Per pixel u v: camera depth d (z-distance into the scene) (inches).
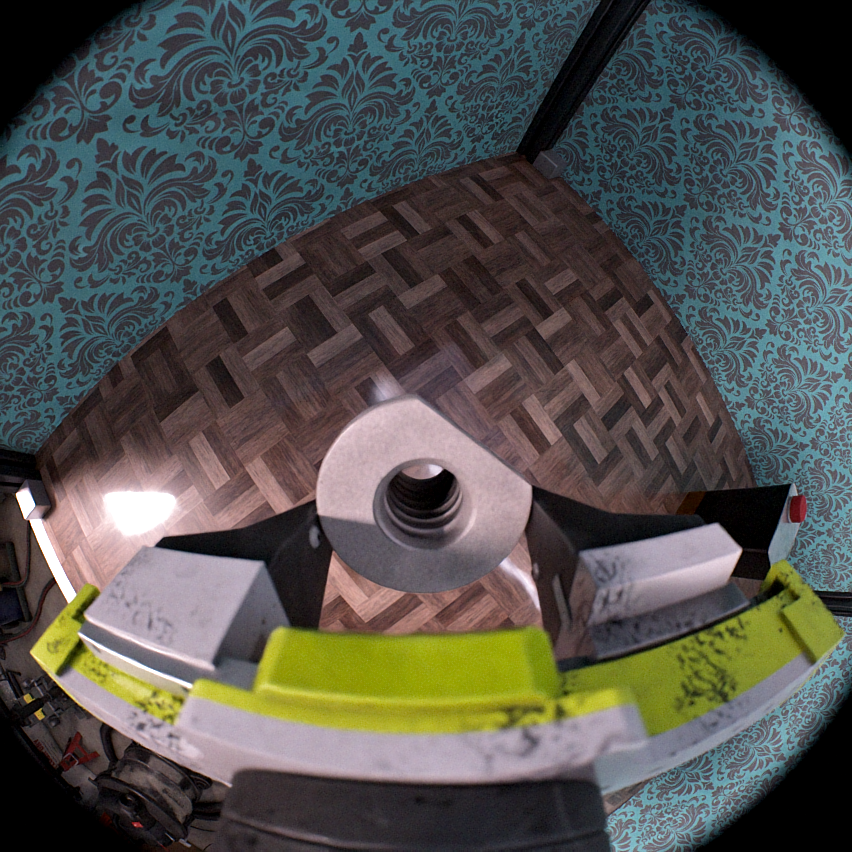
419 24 6.92
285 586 3.00
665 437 17.52
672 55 7.09
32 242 5.02
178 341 13.91
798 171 6.16
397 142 13.50
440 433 3.87
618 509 16.23
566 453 16.17
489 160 18.81
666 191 14.27
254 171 10.30
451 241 17.03
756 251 11.52
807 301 9.93
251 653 2.19
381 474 3.95
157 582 2.31
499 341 16.48
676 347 18.88
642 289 19.11
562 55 10.73
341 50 6.97
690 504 16.25
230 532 3.38
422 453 3.91
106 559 11.60
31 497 9.84
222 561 2.66
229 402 13.97
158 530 12.48
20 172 2.92
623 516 3.14
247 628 2.22
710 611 1.98
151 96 4.60
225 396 13.97
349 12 5.41
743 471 18.76
